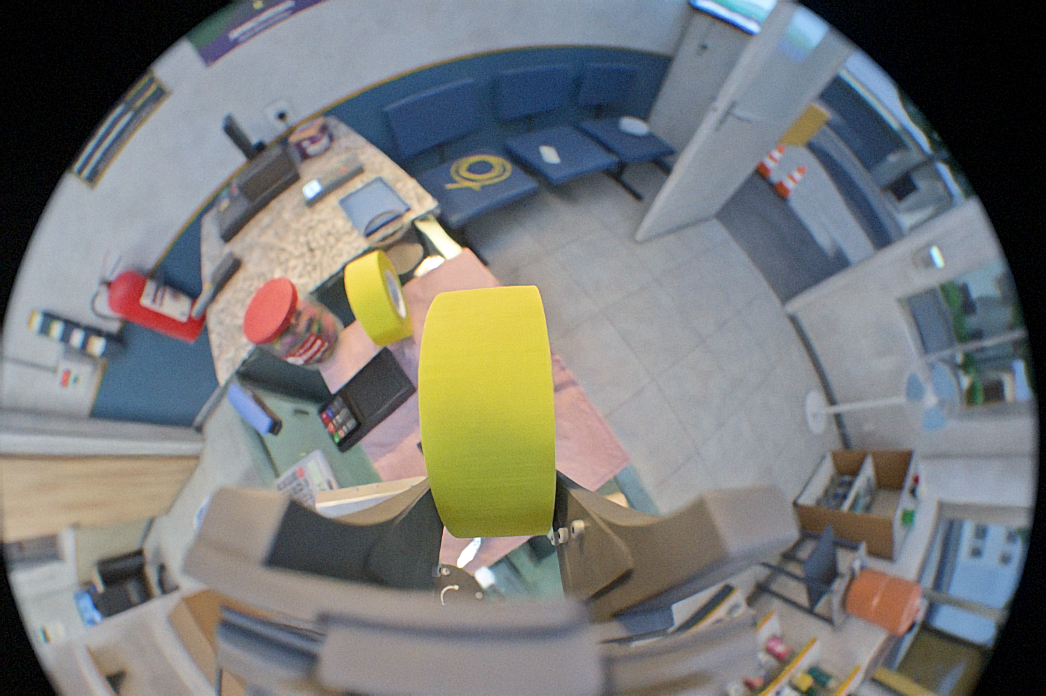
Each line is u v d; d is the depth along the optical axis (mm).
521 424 102
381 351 408
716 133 556
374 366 412
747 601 1352
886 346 748
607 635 64
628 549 61
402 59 381
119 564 844
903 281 428
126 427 657
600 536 76
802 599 1007
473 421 102
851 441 1332
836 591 658
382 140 737
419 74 484
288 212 460
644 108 1027
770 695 598
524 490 111
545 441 103
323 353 403
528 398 101
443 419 102
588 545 86
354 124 583
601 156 970
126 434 649
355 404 413
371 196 461
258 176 354
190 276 604
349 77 359
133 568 1073
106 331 323
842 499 1155
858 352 995
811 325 1287
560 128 975
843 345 1097
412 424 448
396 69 418
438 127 751
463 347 103
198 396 1127
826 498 1330
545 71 596
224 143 281
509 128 985
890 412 878
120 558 925
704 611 1310
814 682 543
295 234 458
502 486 110
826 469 1337
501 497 113
